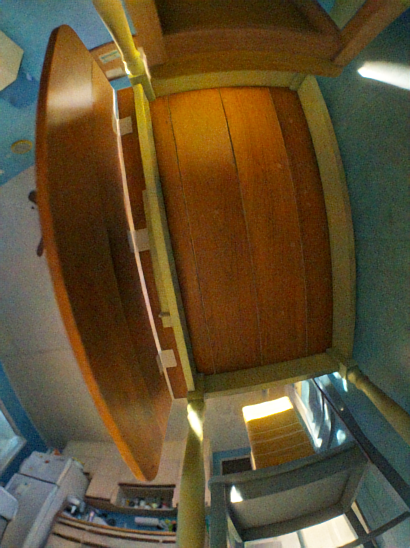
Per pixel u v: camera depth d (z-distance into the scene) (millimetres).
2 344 2538
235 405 2759
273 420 665
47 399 2789
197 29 149
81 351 277
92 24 437
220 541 289
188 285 606
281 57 205
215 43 180
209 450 2726
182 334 544
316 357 651
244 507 481
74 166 278
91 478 2346
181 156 508
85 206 319
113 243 431
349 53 153
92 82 294
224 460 2362
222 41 176
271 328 642
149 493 2232
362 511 472
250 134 488
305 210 547
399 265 378
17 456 2326
